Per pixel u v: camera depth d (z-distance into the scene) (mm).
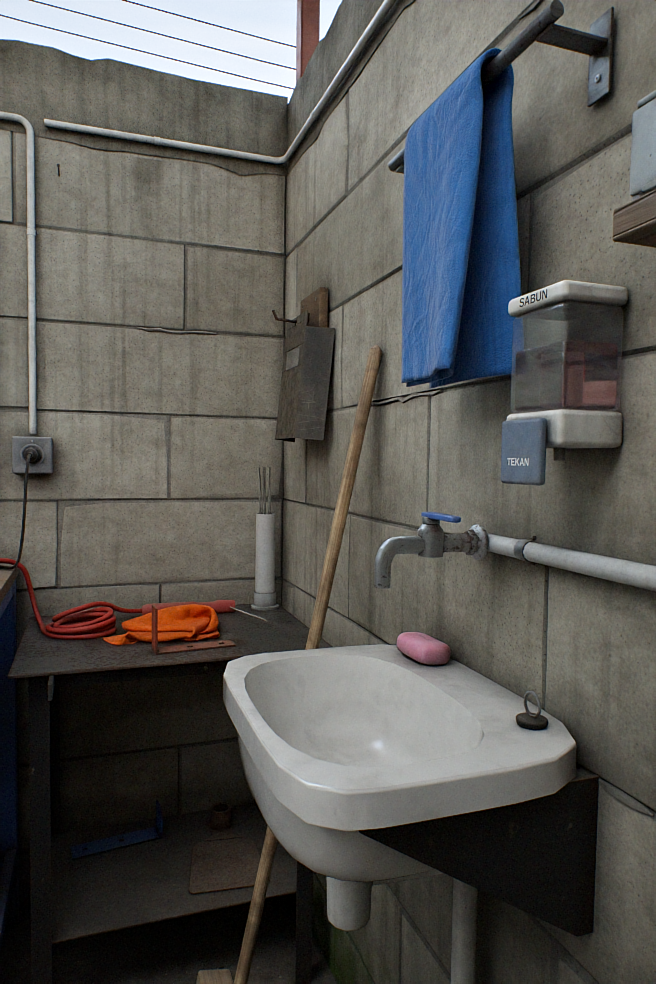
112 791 1683
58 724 1584
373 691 949
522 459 652
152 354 1657
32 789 1209
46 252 1566
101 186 1598
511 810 646
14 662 1232
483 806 609
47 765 1216
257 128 1709
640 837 628
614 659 659
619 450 652
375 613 1216
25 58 1528
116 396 1635
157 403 1668
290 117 1703
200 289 1686
